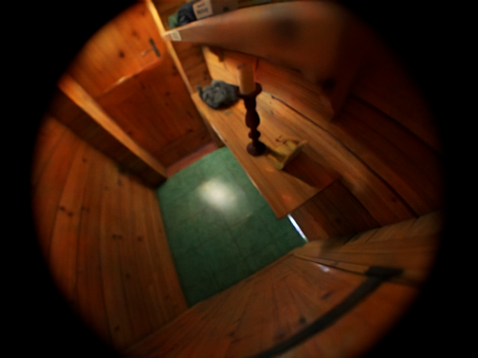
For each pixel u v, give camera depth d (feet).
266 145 1.629
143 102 3.463
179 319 2.063
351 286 0.557
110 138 3.127
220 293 3.029
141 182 4.561
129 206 3.420
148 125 4.065
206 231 4.135
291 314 0.660
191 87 3.300
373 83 0.602
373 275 0.486
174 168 5.656
